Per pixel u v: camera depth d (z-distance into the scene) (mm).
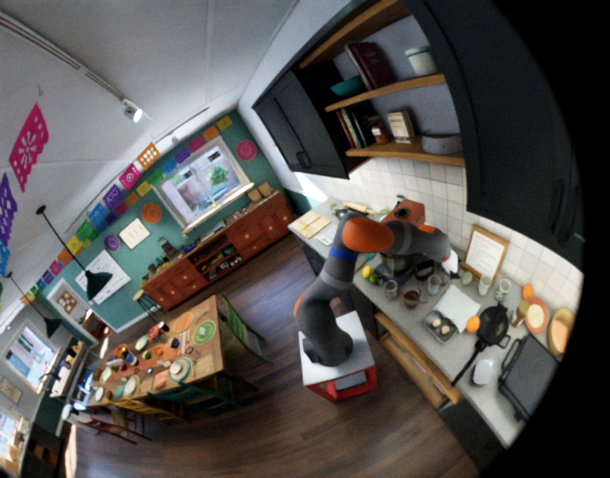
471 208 370
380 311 1094
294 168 1858
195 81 1249
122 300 4106
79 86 475
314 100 920
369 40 515
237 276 3676
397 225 580
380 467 412
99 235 3505
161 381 1363
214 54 964
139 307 4253
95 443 1273
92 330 4930
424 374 764
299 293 2487
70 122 637
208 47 832
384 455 488
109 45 389
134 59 579
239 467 880
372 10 255
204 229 3925
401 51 424
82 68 384
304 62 773
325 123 979
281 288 2763
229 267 3916
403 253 599
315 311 727
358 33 444
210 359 1400
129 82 733
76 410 1502
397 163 953
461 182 547
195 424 1470
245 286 3283
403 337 840
